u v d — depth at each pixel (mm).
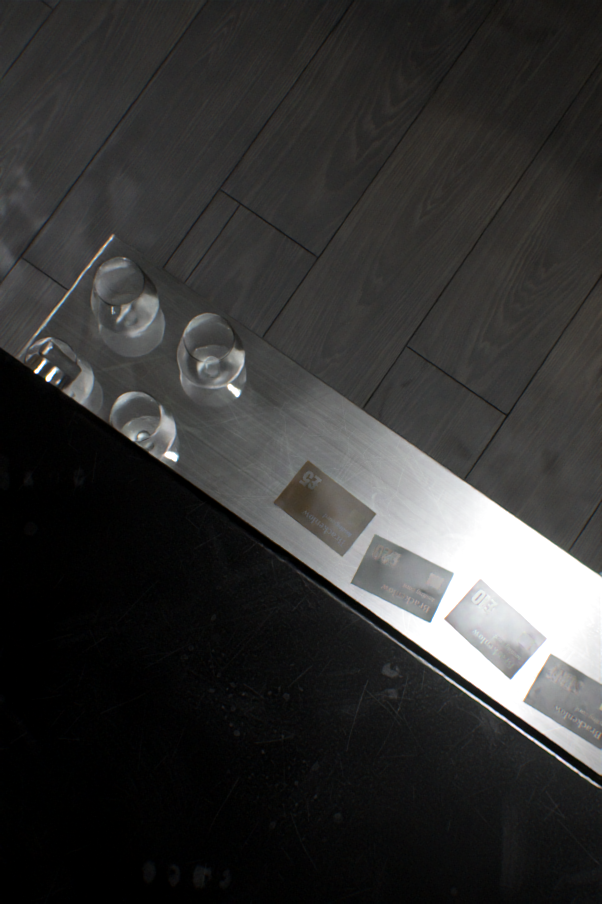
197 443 1619
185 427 1621
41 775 934
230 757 939
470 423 2571
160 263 2601
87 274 1645
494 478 2557
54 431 968
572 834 937
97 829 930
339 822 934
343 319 2594
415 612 1596
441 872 931
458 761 942
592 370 2591
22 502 960
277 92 2655
